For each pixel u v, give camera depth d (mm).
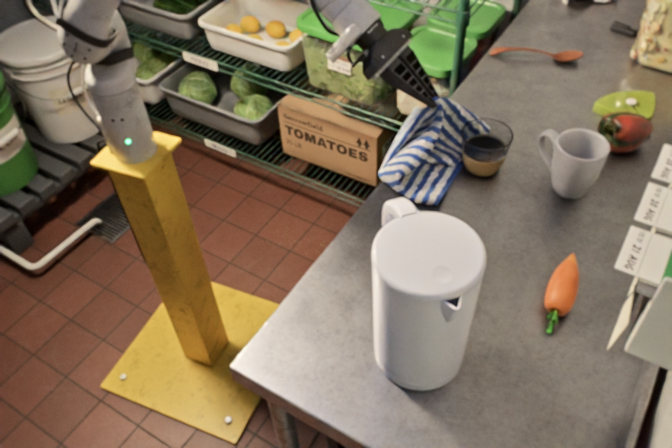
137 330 1990
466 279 693
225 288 2076
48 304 2078
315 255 2175
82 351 1945
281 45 1999
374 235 1042
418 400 833
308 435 1724
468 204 1082
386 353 811
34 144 2402
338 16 1057
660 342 423
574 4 1545
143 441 1733
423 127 1155
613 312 916
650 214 448
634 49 1350
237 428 1734
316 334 912
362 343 898
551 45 1421
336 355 886
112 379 1858
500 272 976
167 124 2734
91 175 2521
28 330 2008
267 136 2353
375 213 1077
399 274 701
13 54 2121
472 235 738
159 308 2031
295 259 2166
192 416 1764
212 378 1845
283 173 2265
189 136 2447
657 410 750
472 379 851
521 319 914
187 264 1570
